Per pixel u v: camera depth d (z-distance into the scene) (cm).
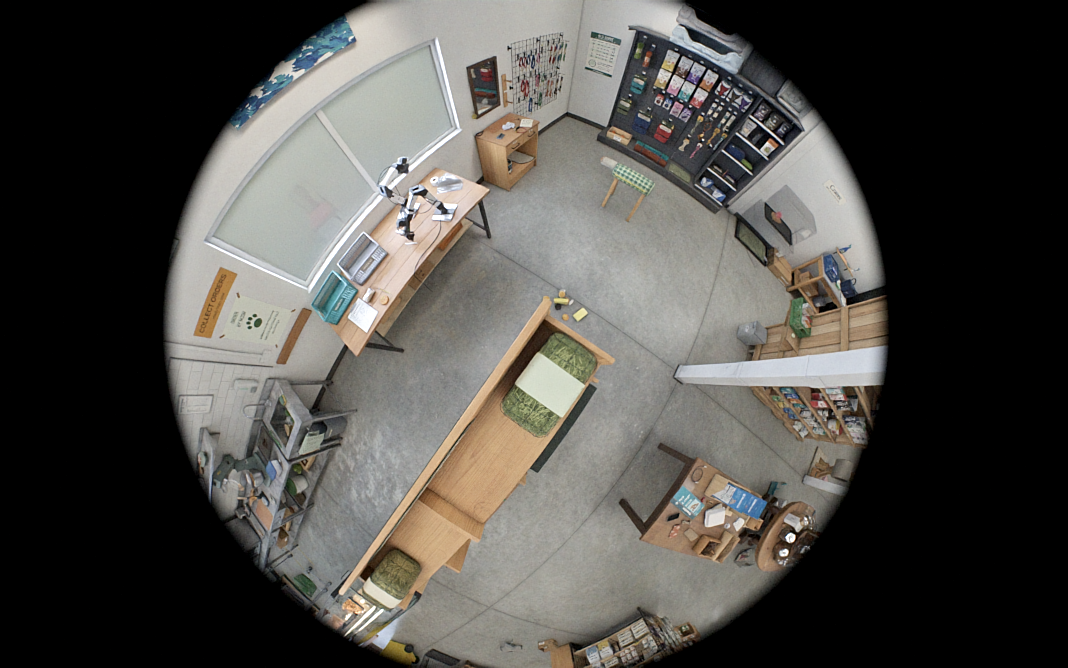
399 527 63.9
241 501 104.0
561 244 266.2
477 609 166.1
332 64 53.1
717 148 211.5
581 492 209.8
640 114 234.8
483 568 185.8
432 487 68.6
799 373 81.3
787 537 99.2
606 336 244.2
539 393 57.7
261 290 104.8
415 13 56.6
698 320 247.9
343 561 172.2
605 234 269.8
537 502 207.8
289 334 147.2
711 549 120.0
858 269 128.5
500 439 72.8
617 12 111.1
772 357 192.5
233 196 56.6
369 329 164.5
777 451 204.9
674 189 291.5
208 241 52.8
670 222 276.8
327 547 175.6
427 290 254.9
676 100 191.1
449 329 245.7
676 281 258.1
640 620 136.9
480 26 94.7
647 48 142.1
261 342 119.7
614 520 200.6
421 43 83.3
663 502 152.8
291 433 134.4
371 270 171.7
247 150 48.1
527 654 136.5
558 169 293.0
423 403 229.6
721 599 142.7
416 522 64.9
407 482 210.0
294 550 163.3
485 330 245.6
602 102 265.5
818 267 190.3
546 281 256.6
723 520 122.5
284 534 149.3
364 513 196.7
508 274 258.2
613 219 274.9
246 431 116.8
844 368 50.0
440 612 160.9
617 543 192.7
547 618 162.1
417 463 215.4
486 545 194.5
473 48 112.6
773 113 102.6
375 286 171.9
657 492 206.3
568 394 57.6
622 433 223.0
